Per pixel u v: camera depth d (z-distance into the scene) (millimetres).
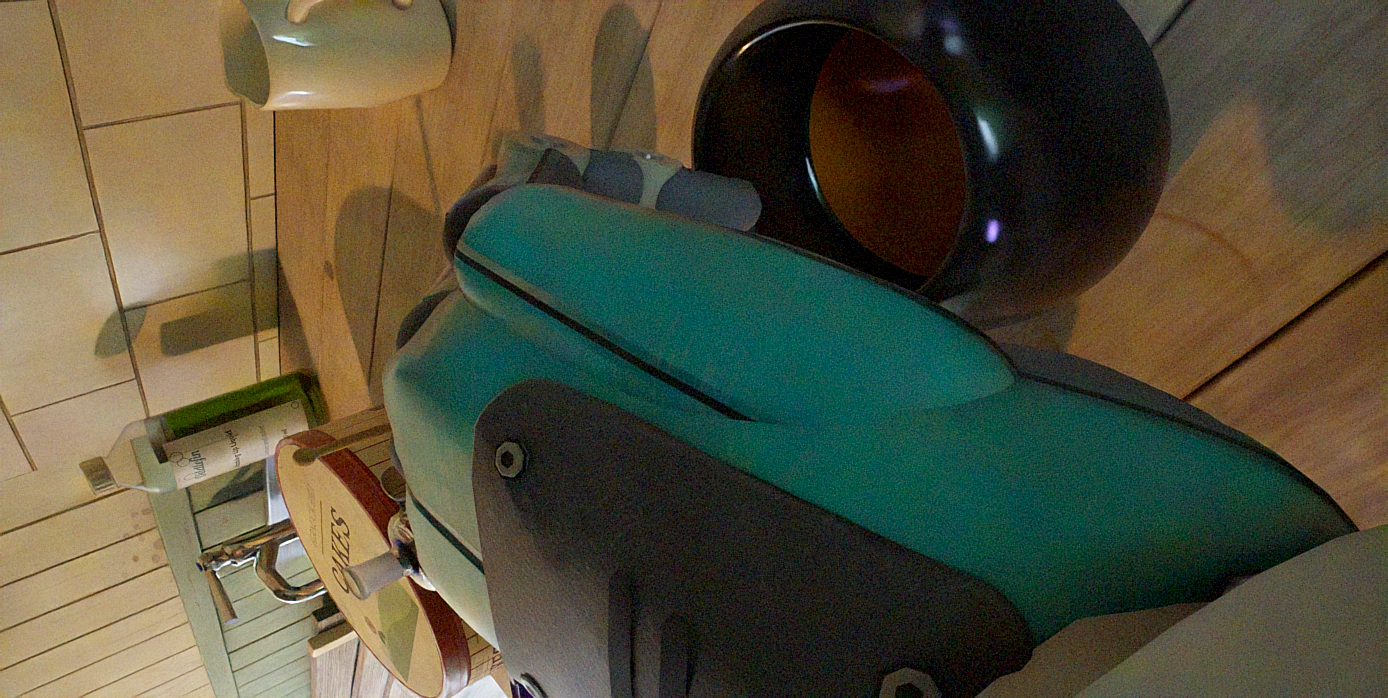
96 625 1102
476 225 68
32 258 593
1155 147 197
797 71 261
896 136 256
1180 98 208
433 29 405
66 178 560
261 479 1051
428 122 468
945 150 246
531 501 60
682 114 330
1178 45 204
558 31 363
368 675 1850
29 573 918
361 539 571
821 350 51
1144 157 195
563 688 66
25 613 978
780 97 264
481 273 67
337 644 1456
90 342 691
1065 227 194
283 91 381
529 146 91
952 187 249
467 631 553
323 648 1429
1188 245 221
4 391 675
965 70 180
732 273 56
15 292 607
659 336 56
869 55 251
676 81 326
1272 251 207
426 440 73
